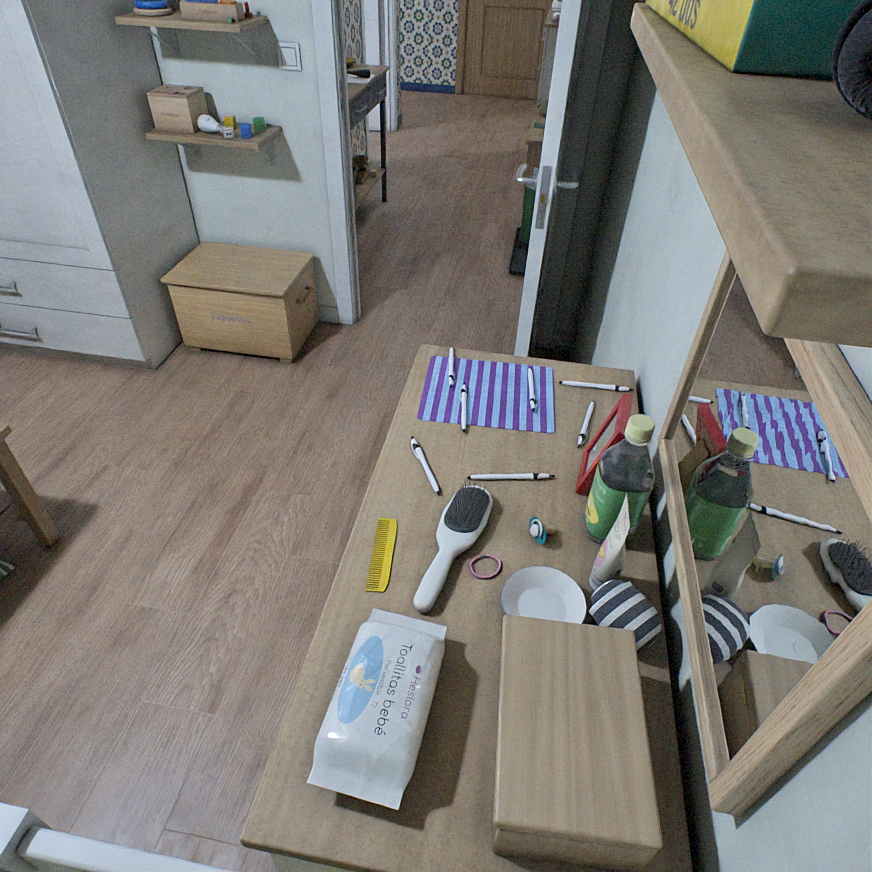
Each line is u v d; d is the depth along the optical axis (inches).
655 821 21.03
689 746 26.51
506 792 21.56
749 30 13.49
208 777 55.30
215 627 66.64
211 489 82.04
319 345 109.35
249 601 69.23
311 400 97.30
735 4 14.13
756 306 7.16
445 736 26.30
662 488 36.72
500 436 41.31
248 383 100.13
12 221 85.88
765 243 7.16
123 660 63.42
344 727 24.24
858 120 11.15
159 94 86.50
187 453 87.15
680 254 40.35
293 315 101.03
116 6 81.16
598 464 33.52
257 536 76.29
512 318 118.80
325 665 28.55
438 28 243.19
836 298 6.46
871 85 10.17
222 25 78.10
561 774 22.07
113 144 84.22
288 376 101.97
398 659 26.45
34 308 95.11
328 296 112.35
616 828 20.83
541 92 173.50
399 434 41.12
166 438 89.39
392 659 26.43
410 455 39.59
